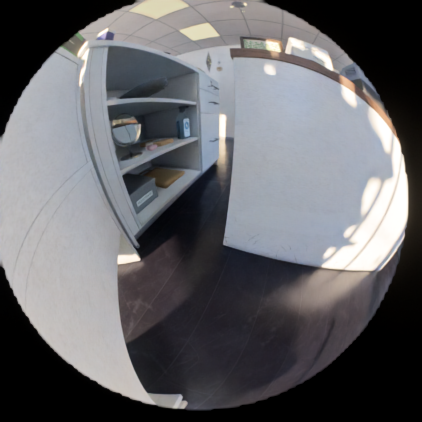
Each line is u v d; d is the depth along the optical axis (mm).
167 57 331
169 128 914
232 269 471
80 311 80
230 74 1811
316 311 223
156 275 455
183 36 966
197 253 545
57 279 71
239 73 194
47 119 65
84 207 204
